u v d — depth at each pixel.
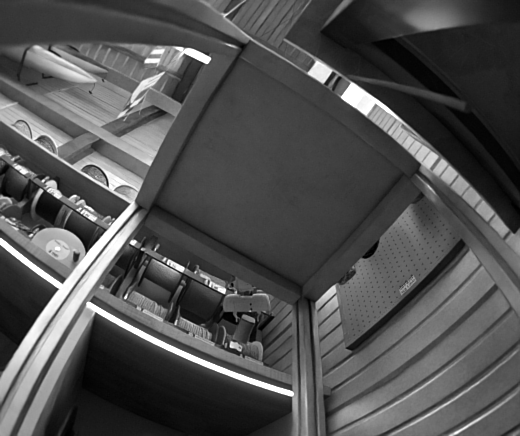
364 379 0.816
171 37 0.162
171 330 0.771
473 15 0.093
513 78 0.396
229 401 0.910
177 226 0.610
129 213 0.546
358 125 0.490
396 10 0.154
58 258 0.822
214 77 0.462
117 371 0.882
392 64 0.332
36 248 0.676
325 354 1.078
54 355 0.285
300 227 0.633
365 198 0.595
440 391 0.554
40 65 2.611
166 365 0.823
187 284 1.627
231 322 1.750
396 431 0.588
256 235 0.646
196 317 1.768
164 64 5.042
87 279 0.382
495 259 0.285
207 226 0.642
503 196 0.514
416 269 0.880
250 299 1.290
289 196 0.601
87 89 3.812
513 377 0.400
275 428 0.943
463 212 0.364
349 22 0.256
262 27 4.797
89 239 1.443
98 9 0.078
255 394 0.873
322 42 0.414
